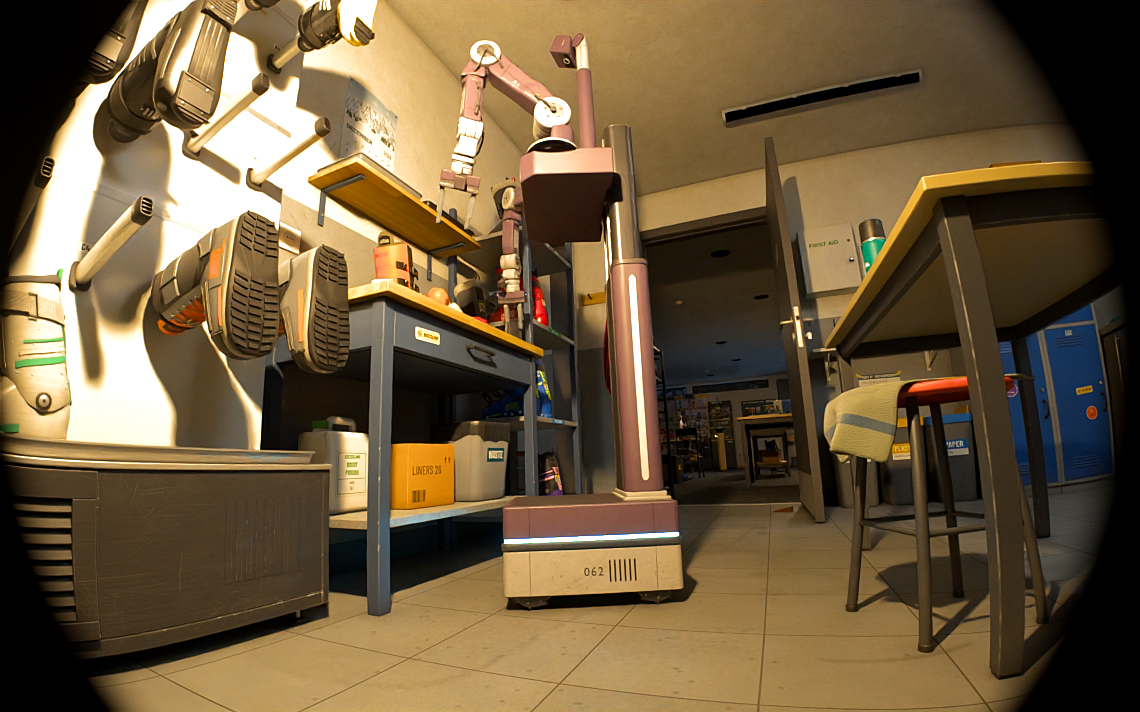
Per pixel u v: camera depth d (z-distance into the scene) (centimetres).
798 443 298.0
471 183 138.7
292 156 124.5
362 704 67.0
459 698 69.7
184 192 111.3
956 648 71.2
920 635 73.6
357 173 163.7
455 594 131.7
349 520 120.3
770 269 571.2
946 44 233.8
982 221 67.6
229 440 117.8
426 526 206.4
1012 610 57.7
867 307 126.9
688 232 384.6
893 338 164.0
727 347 976.3
